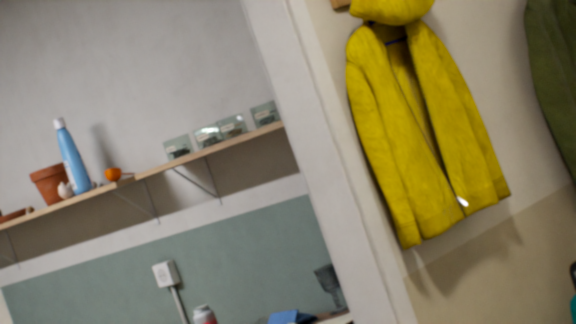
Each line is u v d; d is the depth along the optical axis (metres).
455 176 2.967
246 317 4.297
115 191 4.592
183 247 4.421
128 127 4.451
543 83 3.377
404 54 3.034
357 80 2.815
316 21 2.857
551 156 3.445
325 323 3.798
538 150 3.405
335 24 2.904
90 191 4.334
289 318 3.902
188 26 4.119
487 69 3.318
